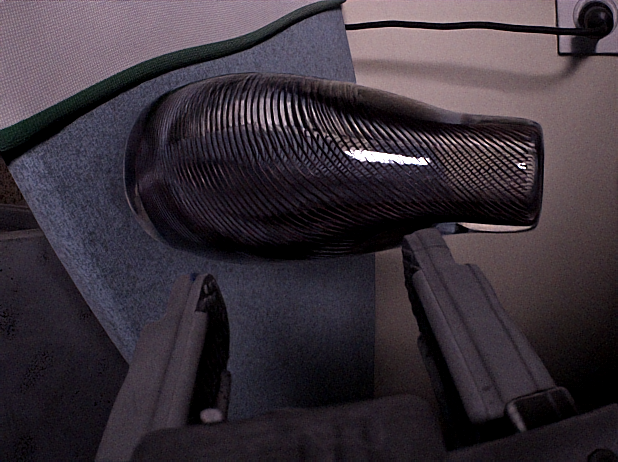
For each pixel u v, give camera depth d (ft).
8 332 0.724
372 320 1.920
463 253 2.209
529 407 0.223
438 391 0.345
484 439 0.248
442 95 1.800
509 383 0.245
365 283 1.818
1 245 0.709
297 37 1.253
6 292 0.720
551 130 1.657
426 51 1.723
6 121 0.578
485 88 1.695
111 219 0.774
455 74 1.722
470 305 0.314
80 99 0.690
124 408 0.285
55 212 0.682
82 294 0.791
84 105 0.698
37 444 0.768
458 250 2.213
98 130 0.734
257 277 1.175
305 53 1.297
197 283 0.417
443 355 0.293
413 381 3.016
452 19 1.599
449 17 1.600
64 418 0.827
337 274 1.587
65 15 0.642
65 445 0.826
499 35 1.550
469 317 0.304
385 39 1.772
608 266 1.850
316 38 1.346
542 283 2.080
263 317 1.211
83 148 0.711
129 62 0.768
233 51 1.015
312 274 1.430
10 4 0.550
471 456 0.180
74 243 0.717
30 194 0.662
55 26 0.630
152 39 0.807
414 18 1.666
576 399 2.399
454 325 0.303
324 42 1.390
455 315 0.312
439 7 1.595
